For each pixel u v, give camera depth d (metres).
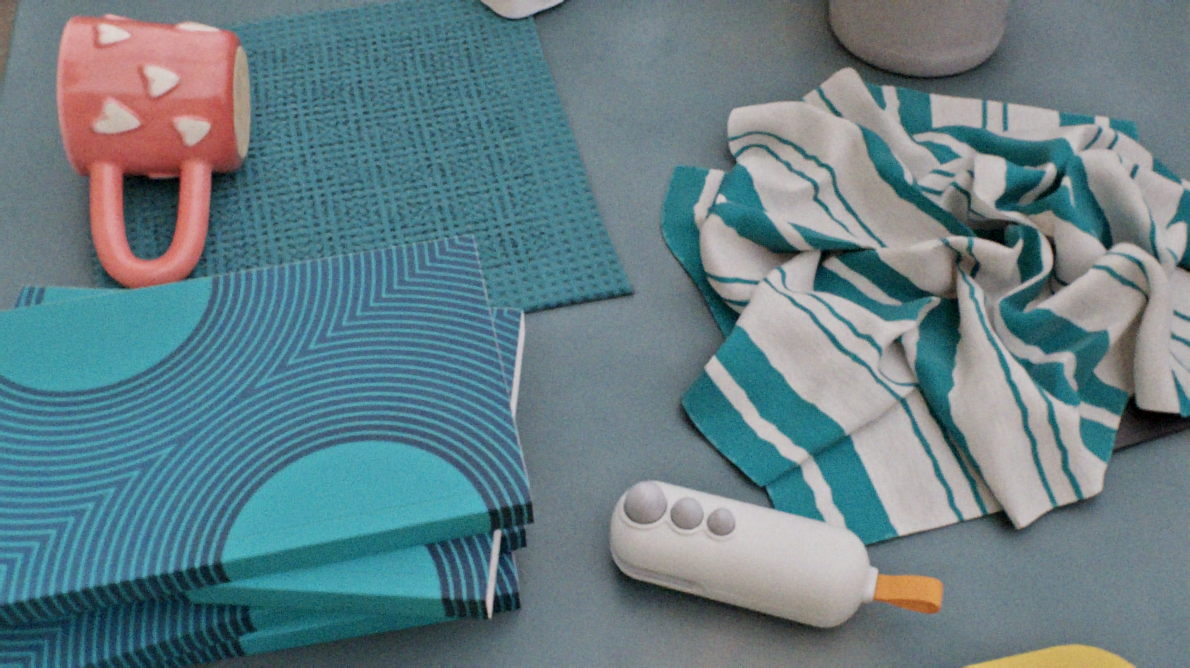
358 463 0.432
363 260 0.489
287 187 0.615
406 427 0.441
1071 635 0.474
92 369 0.457
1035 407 0.498
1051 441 0.499
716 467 0.519
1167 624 0.476
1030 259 0.554
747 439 0.523
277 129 0.641
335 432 0.440
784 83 0.665
